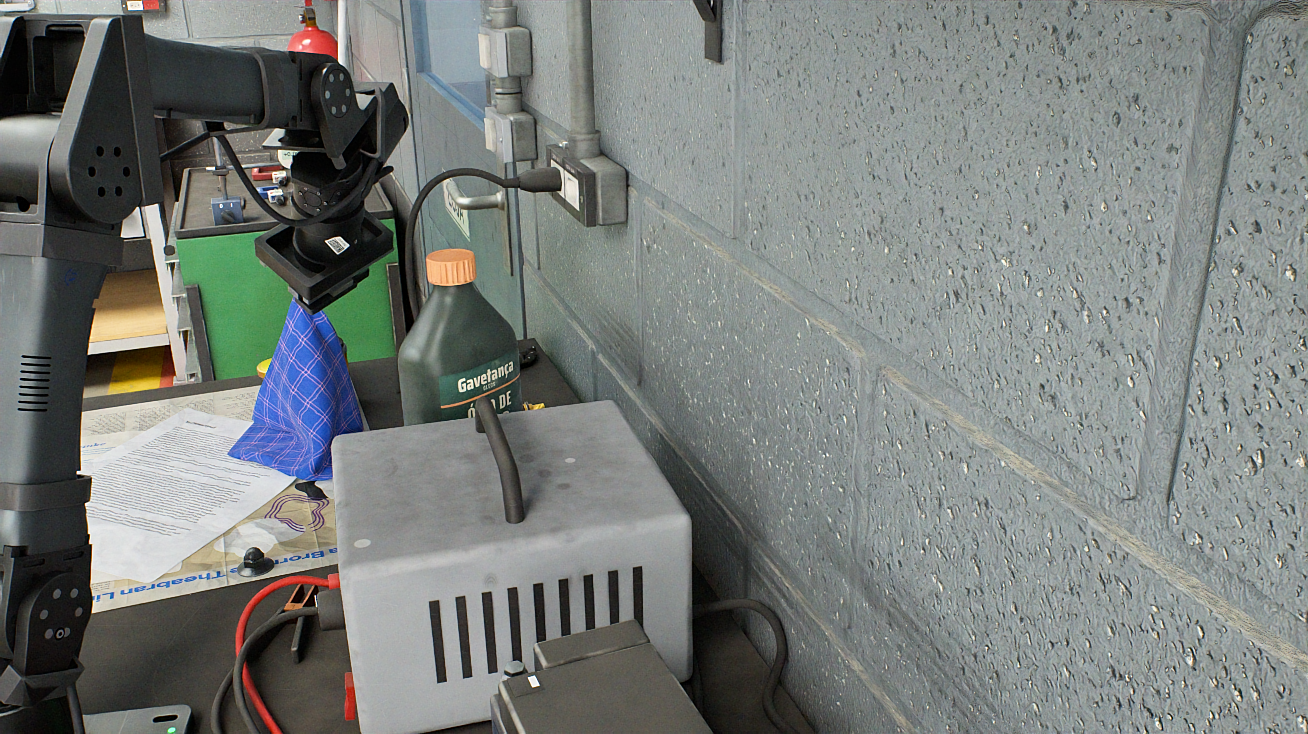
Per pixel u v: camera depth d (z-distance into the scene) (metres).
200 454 1.135
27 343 0.666
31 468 0.670
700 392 0.902
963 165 0.521
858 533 0.679
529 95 1.323
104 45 0.666
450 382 0.892
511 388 0.943
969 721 0.582
